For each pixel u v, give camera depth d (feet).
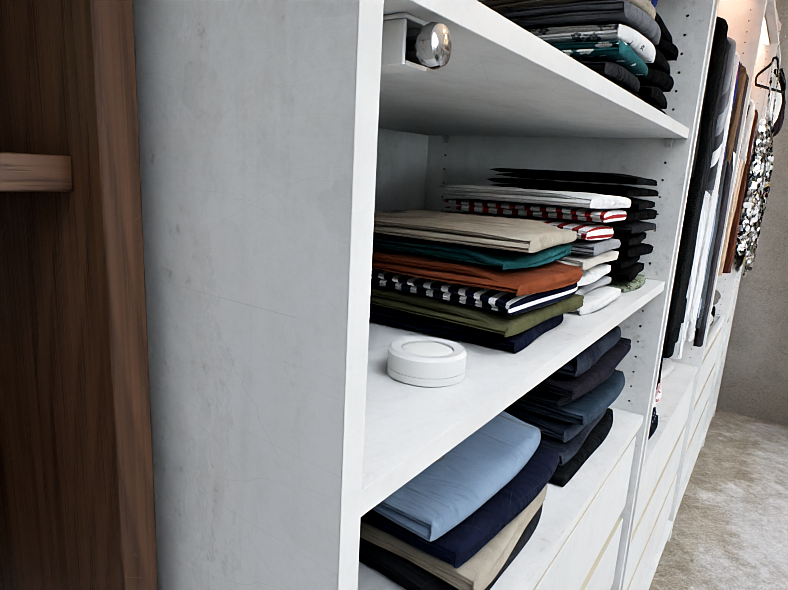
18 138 1.173
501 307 1.914
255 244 1.027
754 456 9.581
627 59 2.452
